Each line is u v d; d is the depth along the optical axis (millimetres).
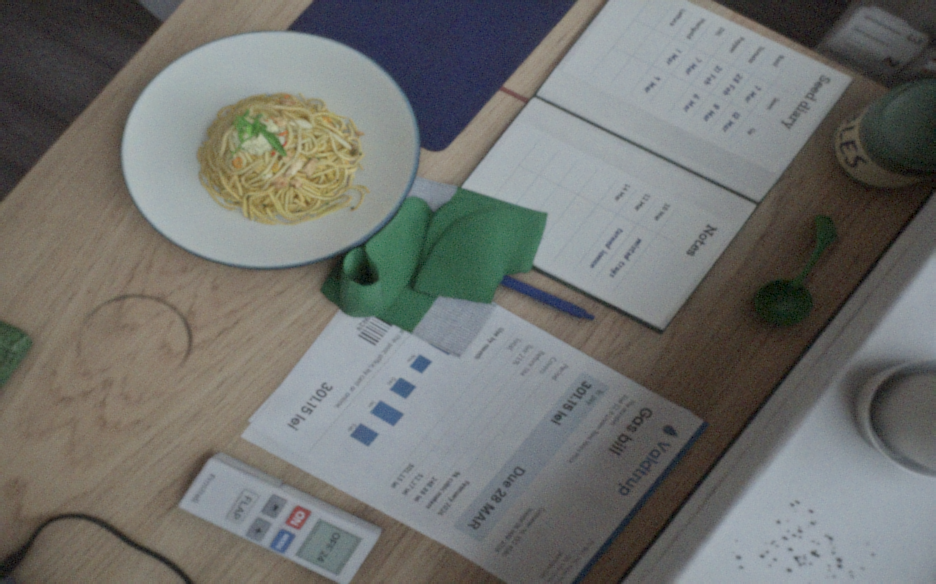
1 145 1275
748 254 470
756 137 469
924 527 318
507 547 451
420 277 456
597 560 449
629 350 465
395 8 493
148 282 478
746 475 328
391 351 467
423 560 454
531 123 474
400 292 468
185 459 465
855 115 456
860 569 317
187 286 477
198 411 468
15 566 449
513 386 462
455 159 482
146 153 453
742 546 320
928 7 578
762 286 447
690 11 479
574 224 466
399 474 458
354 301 430
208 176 463
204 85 463
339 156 449
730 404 460
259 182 432
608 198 467
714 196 467
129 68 495
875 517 319
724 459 363
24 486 466
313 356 468
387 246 464
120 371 472
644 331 466
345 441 461
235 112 427
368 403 464
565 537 451
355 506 459
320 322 472
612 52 478
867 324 334
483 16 490
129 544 456
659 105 473
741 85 473
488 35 489
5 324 473
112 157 488
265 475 457
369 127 463
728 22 478
